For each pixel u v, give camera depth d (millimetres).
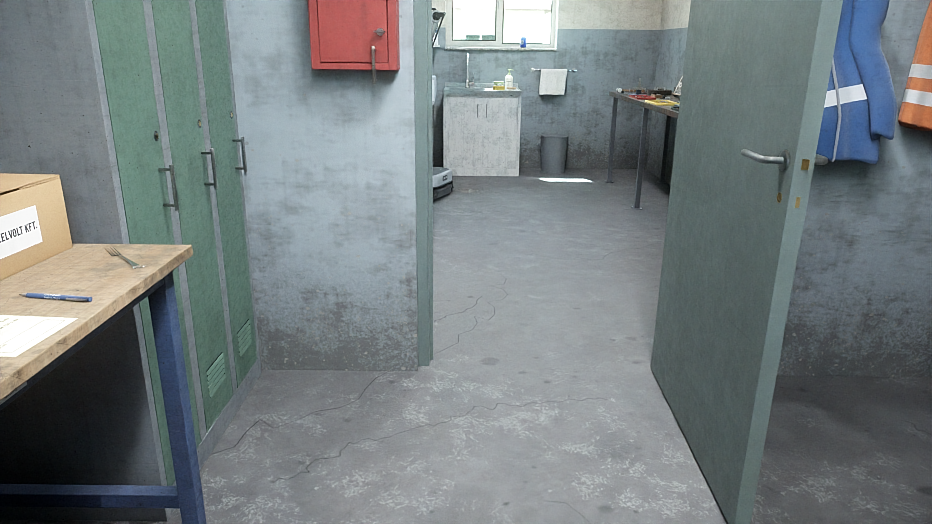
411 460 2163
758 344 1692
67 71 1488
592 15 6972
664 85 6831
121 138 1600
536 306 3465
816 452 2231
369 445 2241
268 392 2576
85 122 1523
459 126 6815
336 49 2271
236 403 2430
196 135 2043
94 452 1801
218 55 2216
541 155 7180
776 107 1617
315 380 2673
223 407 2299
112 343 1699
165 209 1838
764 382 1689
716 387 1992
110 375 1728
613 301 3546
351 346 2722
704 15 2182
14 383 938
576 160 7453
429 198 2639
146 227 1730
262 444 2240
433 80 5736
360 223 2557
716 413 1987
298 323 2690
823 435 2331
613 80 7179
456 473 2099
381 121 2435
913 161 2477
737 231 1852
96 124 1524
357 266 2613
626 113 7289
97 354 1709
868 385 2684
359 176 2500
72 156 1548
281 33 2340
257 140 2458
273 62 2371
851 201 2525
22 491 1683
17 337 1043
